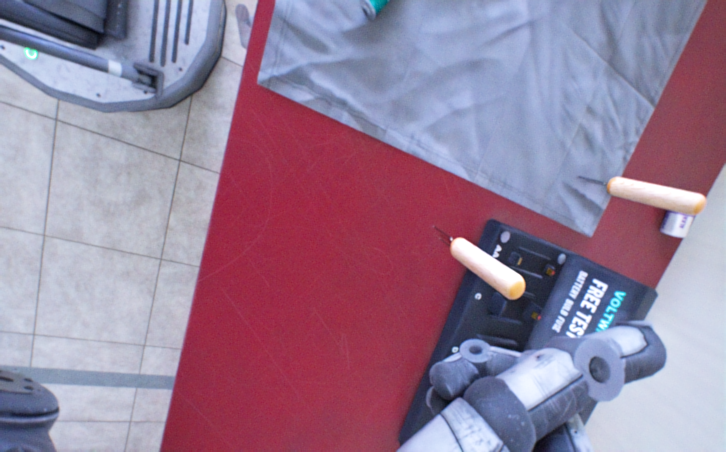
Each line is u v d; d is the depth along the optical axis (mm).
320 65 217
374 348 314
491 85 267
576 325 331
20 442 200
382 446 365
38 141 859
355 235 268
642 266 437
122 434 1203
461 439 87
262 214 235
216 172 1035
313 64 215
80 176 915
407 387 349
